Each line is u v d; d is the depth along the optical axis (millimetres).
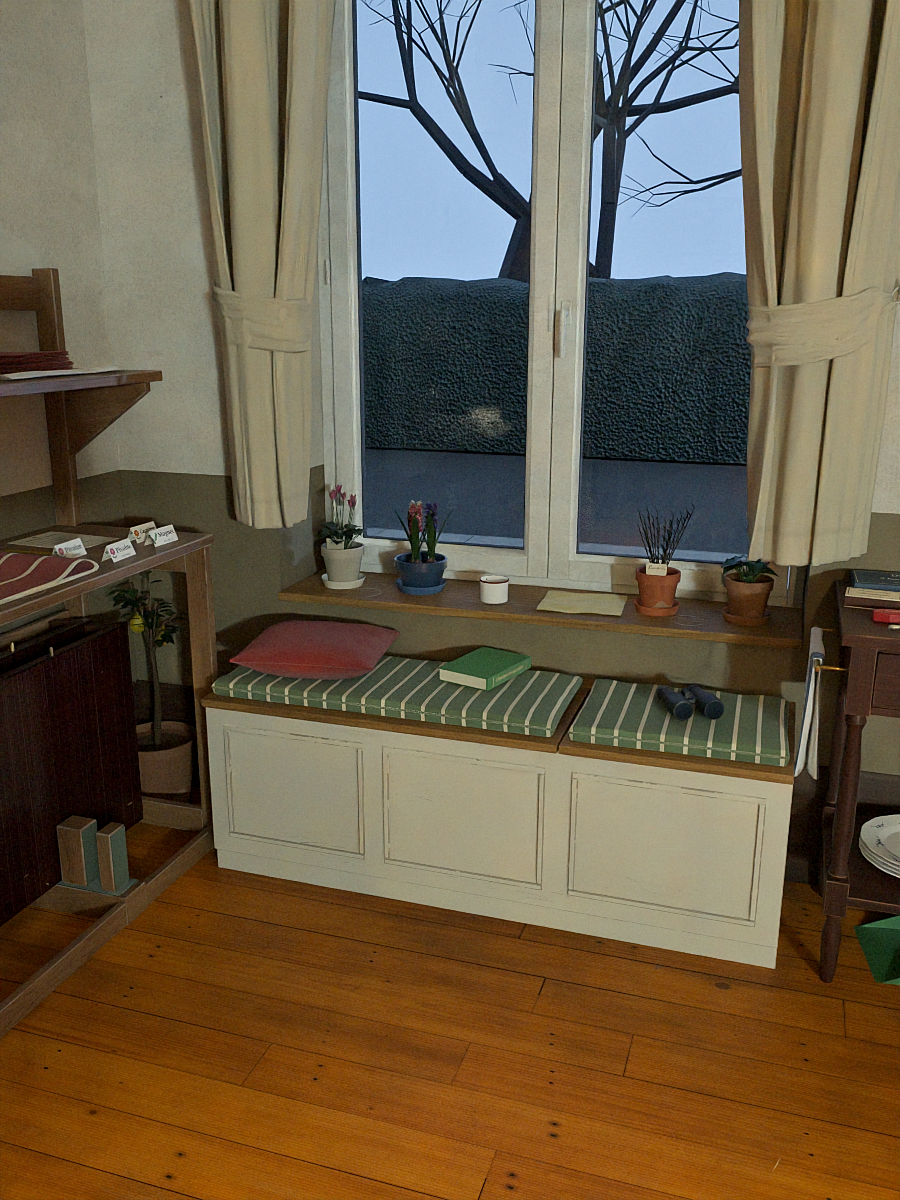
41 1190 1715
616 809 2311
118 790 2695
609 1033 2095
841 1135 1837
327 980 2257
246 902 2554
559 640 2709
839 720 2459
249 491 2660
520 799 2378
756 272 2184
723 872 2269
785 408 2229
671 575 2666
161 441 2928
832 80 2019
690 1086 1952
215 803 2651
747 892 2264
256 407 2585
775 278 2160
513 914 2474
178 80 2649
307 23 2329
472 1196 1707
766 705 2422
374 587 2960
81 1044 2057
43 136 2585
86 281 2785
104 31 2678
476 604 2791
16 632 2587
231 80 2388
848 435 2229
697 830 2264
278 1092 1933
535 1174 1751
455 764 2408
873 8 2021
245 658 2539
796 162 2116
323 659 2510
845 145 2052
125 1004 2176
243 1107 1896
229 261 2643
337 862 2579
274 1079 1965
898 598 2174
